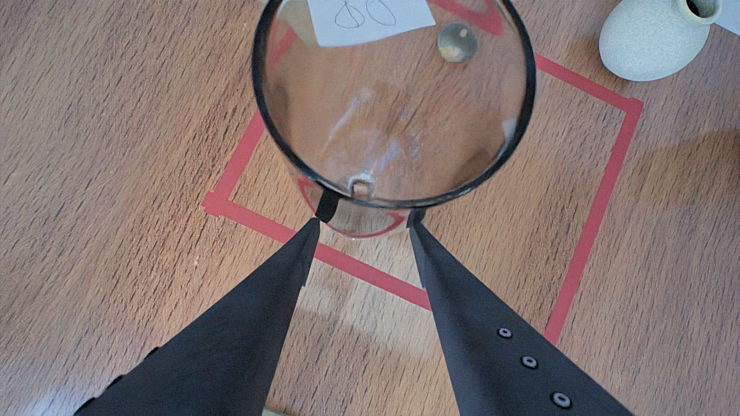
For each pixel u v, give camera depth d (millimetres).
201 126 561
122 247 531
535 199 609
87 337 513
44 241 520
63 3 558
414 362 559
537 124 623
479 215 595
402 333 562
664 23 518
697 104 662
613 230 618
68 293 516
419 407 553
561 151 623
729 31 687
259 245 552
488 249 591
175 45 570
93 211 531
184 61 569
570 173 620
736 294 631
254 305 81
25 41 546
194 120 561
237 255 547
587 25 654
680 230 632
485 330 74
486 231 593
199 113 563
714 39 681
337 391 542
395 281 569
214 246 545
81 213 529
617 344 598
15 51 543
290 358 540
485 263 588
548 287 595
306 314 549
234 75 575
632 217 625
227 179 557
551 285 596
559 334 588
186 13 577
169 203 544
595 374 588
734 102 672
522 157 614
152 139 551
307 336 546
